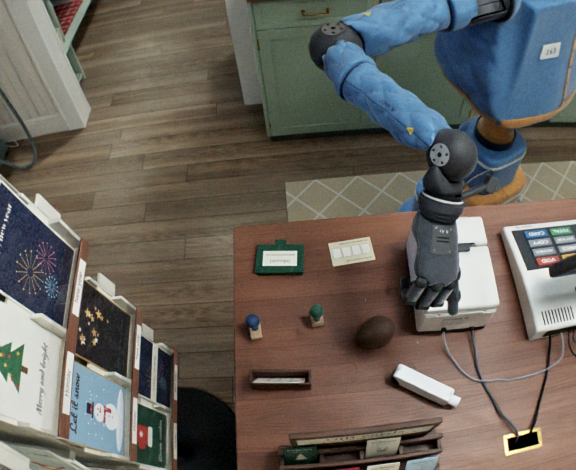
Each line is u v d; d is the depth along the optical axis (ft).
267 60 6.422
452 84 3.758
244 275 3.363
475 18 2.674
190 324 6.428
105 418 2.375
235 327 3.161
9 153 8.613
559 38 2.993
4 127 8.458
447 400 2.627
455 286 2.179
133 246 7.170
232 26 7.134
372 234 3.456
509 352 2.882
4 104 7.987
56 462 2.086
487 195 4.714
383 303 3.166
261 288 3.300
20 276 1.792
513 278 3.164
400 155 7.700
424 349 2.966
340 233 3.482
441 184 2.042
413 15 2.566
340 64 2.405
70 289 2.124
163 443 3.190
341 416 2.786
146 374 3.160
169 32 10.181
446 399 2.629
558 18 2.819
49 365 1.855
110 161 8.162
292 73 6.665
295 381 2.746
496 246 3.313
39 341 1.828
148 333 3.624
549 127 7.850
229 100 8.704
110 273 6.946
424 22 2.599
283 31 6.019
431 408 2.753
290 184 7.537
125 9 11.066
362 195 7.322
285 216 7.240
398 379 2.762
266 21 5.891
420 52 6.371
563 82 3.390
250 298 3.266
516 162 4.464
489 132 4.302
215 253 6.995
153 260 7.011
